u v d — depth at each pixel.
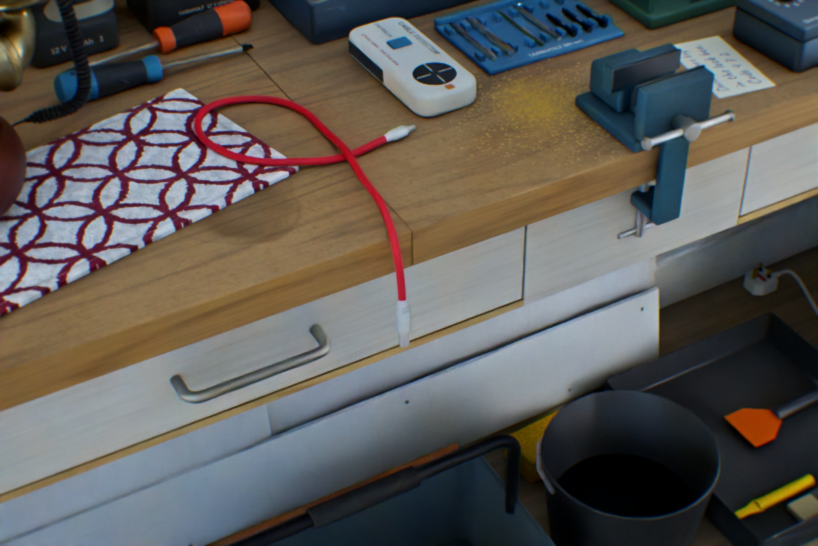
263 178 1.163
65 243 1.096
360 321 1.182
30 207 1.138
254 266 1.076
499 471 2.044
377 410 1.975
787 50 1.291
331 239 1.102
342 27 1.357
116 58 1.324
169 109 1.255
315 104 1.267
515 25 1.365
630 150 1.197
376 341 1.207
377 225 1.116
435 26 1.372
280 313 1.130
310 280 1.085
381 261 1.112
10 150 1.105
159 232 1.105
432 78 1.248
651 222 1.301
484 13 1.390
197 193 1.147
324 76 1.307
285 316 1.135
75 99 1.186
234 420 1.866
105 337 1.014
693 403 2.147
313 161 1.177
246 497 1.925
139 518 1.850
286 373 1.173
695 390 2.170
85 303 1.043
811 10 1.291
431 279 1.197
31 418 1.061
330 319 1.163
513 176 1.168
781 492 1.971
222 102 1.257
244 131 1.223
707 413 2.128
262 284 1.062
